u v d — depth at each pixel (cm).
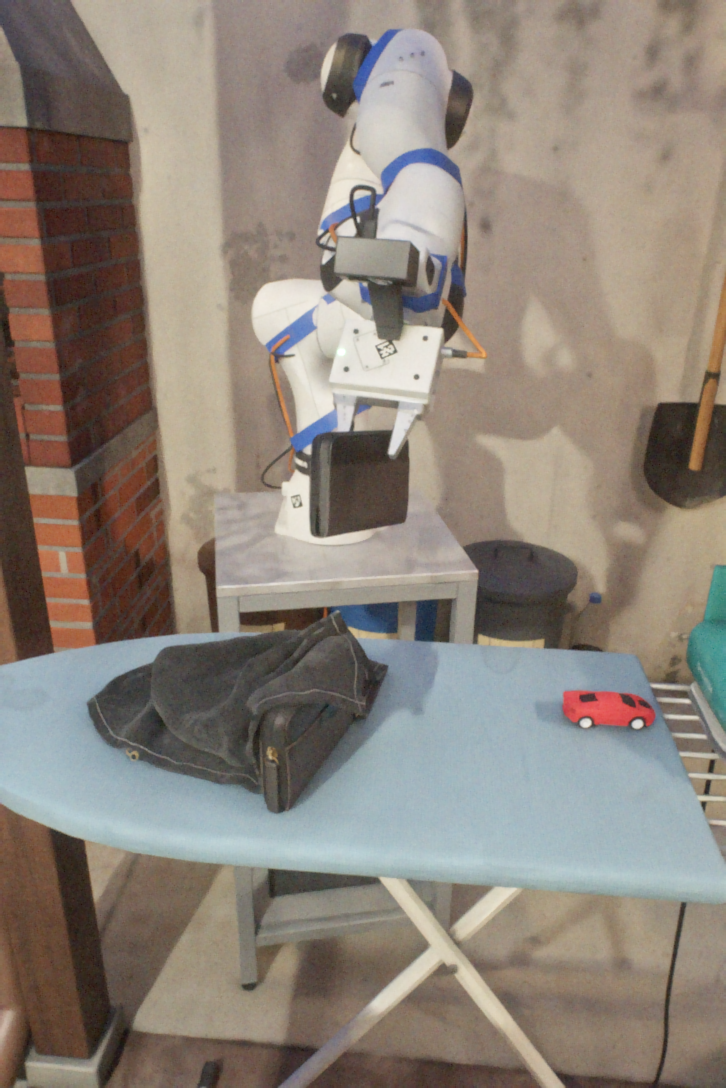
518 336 203.3
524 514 222.2
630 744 76.4
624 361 203.4
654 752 75.4
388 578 117.2
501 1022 91.0
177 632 247.8
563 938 158.2
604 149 184.9
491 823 66.6
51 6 169.5
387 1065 134.8
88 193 172.4
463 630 123.1
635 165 185.7
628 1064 135.7
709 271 193.3
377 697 82.6
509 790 70.2
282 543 127.2
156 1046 137.1
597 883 62.3
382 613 200.6
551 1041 139.1
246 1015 142.4
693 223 189.4
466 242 101.2
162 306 208.3
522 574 198.7
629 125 182.6
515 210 191.7
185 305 207.6
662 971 151.9
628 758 74.5
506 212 192.1
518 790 70.2
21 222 151.8
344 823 66.4
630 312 198.6
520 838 65.2
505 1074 133.8
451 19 177.5
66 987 122.1
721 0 171.8
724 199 186.8
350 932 145.2
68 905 117.0
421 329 80.4
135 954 153.3
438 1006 144.6
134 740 73.5
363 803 68.5
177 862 174.1
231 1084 131.6
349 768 72.5
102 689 80.3
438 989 147.7
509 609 197.0
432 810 67.9
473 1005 144.9
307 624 214.9
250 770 70.8
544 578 197.4
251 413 217.6
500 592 194.1
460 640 123.7
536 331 202.4
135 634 215.0
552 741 76.5
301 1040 138.5
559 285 197.6
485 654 90.7
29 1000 124.1
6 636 97.3
